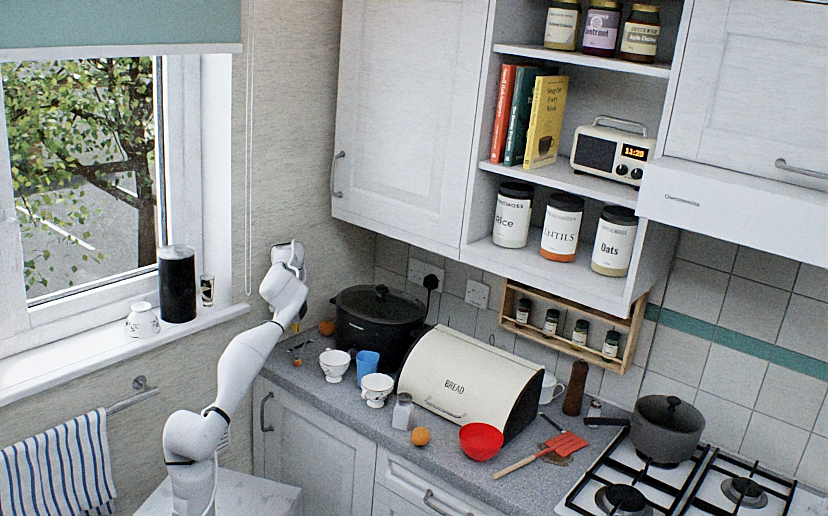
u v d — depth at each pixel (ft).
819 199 3.903
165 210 6.120
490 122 5.622
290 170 6.516
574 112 6.032
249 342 4.955
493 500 5.193
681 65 4.459
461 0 5.341
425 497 5.577
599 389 6.609
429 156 5.910
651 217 4.430
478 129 5.536
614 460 5.604
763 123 4.227
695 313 5.834
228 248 6.220
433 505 5.495
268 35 5.807
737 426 5.831
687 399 6.063
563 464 5.593
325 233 7.207
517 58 5.673
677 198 4.292
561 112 5.718
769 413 5.629
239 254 6.302
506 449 5.724
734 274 5.553
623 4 5.524
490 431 5.714
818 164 4.075
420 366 6.237
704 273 5.703
